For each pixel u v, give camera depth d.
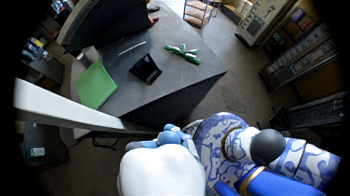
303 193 0.108
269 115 1.485
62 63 1.399
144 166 0.059
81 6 0.123
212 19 2.124
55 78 1.097
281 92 1.689
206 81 0.407
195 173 0.066
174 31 0.444
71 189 0.800
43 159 0.539
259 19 1.209
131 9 0.296
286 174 0.127
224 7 2.238
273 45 1.891
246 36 1.723
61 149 0.881
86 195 0.833
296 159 0.117
